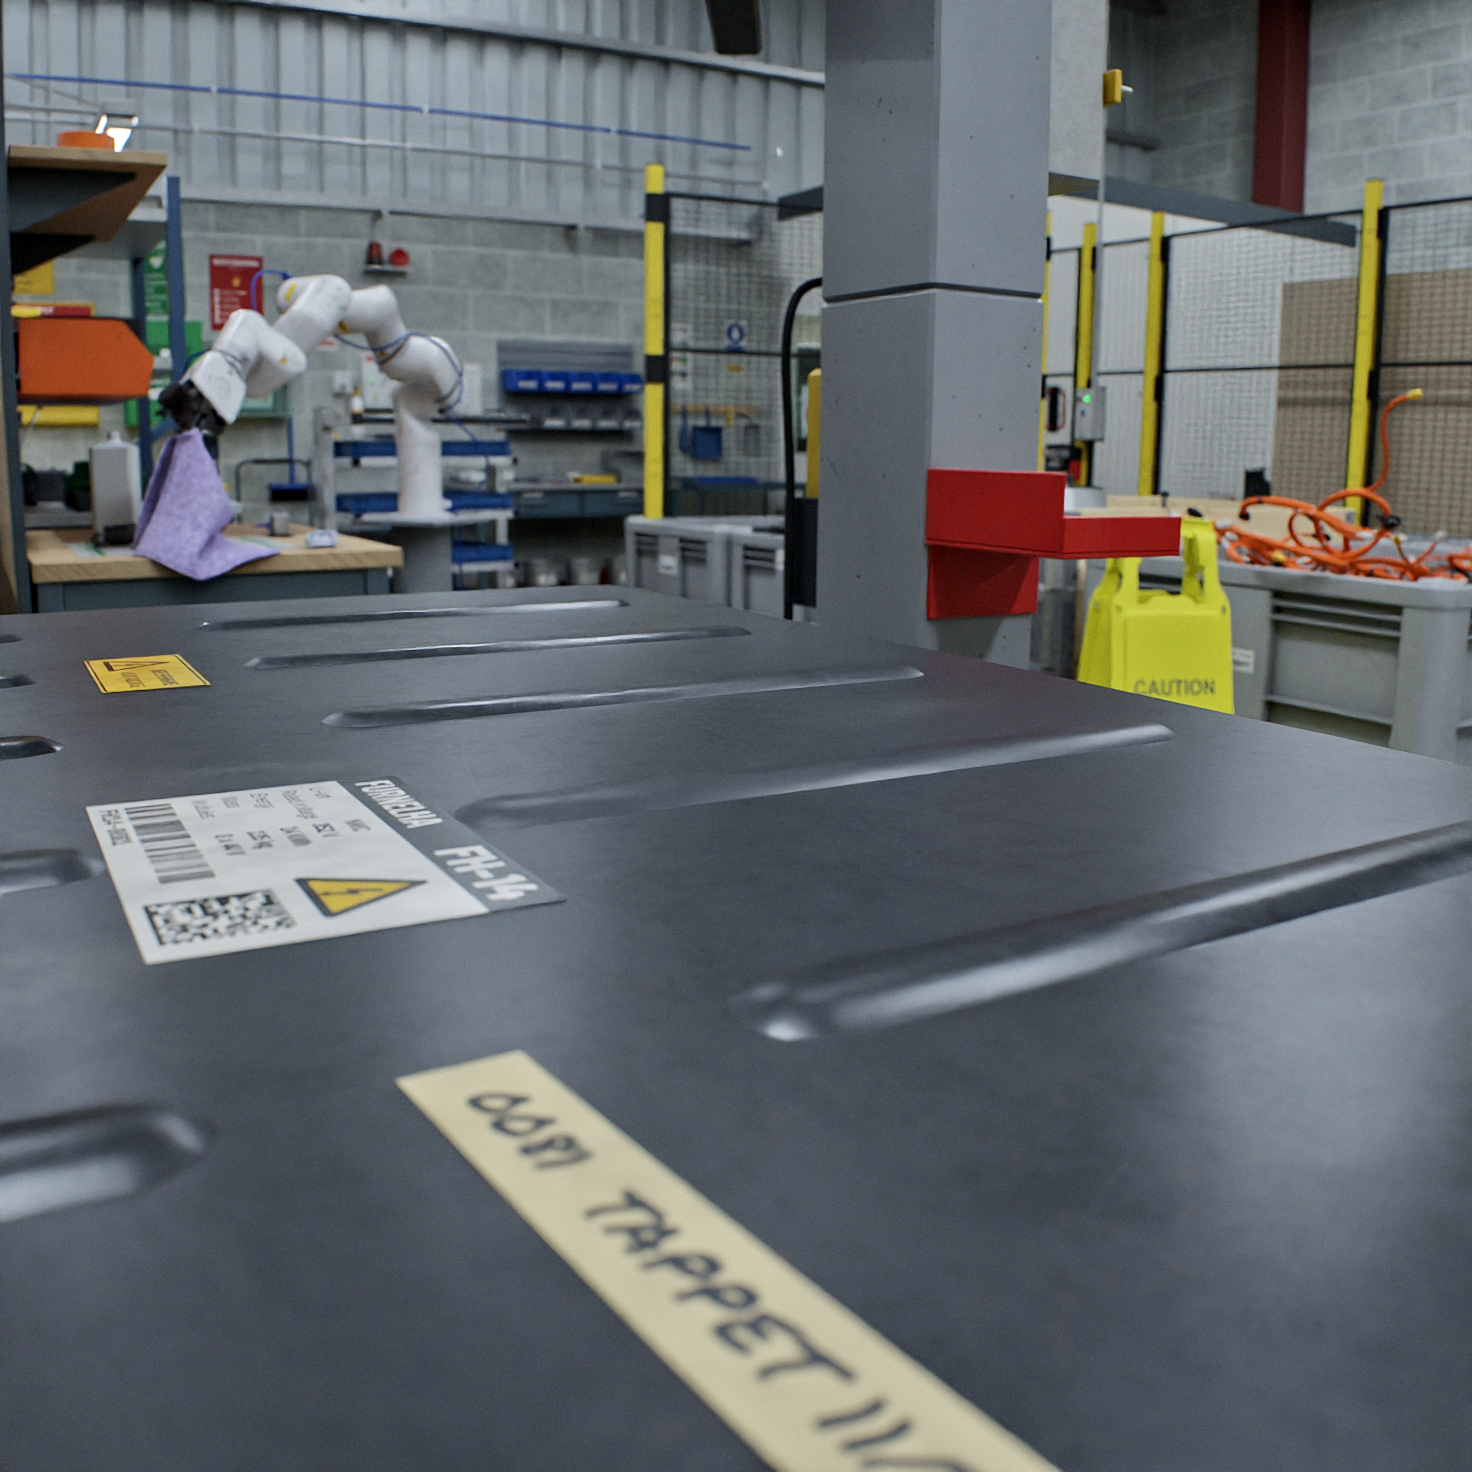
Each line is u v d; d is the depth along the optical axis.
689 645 0.788
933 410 1.084
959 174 1.055
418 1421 0.154
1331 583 2.710
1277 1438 0.151
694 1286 0.183
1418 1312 0.174
